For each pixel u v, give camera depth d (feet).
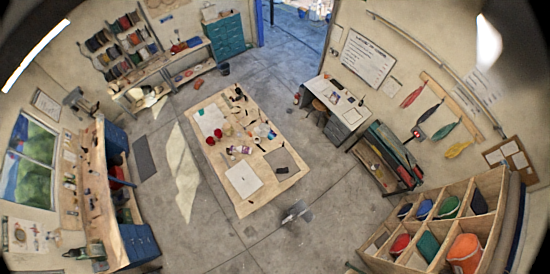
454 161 4.586
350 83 8.261
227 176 6.181
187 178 9.123
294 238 7.574
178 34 10.261
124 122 11.226
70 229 3.732
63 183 4.381
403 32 4.145
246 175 6.179
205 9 9.377
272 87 12.135
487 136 2.952
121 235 5.124
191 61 12.836
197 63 13.120
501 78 0.294
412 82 5.113
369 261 6.018
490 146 2.907
